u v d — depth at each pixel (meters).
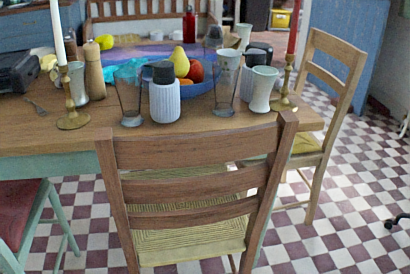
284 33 4.876
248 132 0.523
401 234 1.344
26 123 0.746
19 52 0.985
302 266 1.228
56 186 1.626
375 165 1.844
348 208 1.521
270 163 0.611
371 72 2.181
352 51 1.016
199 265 1.240
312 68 1.275
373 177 1.739
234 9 4.603
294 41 0.739
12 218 0.798
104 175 0.517
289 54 0.753
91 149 0.700
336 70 2.591
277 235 1.381
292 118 0.536
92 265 1.212
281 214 1.496
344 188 1.658
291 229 1.410
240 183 0.609
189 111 0.811
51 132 0.710
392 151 1.984
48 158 0.751
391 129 2.256
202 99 0.877
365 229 1.390
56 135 0.699
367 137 2.139
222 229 0.852
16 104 0.843
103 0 2.401
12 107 0.826
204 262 1.254
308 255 1.277
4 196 0.889
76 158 0.767
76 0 2.188
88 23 2.314
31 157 0.739
